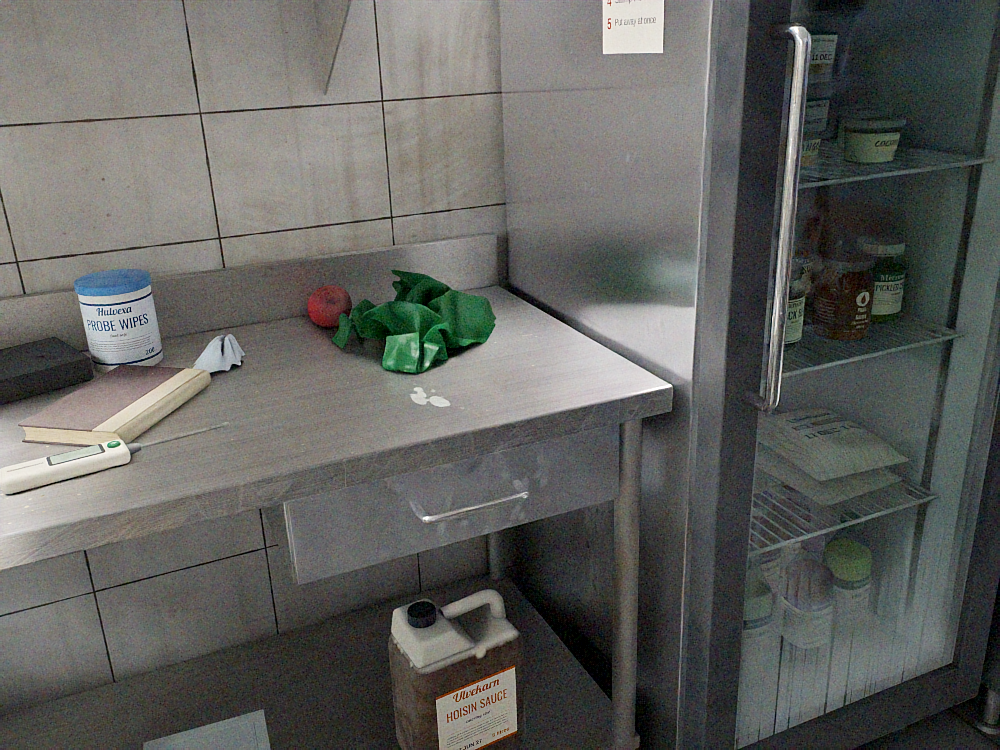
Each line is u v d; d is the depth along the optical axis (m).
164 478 1.038
